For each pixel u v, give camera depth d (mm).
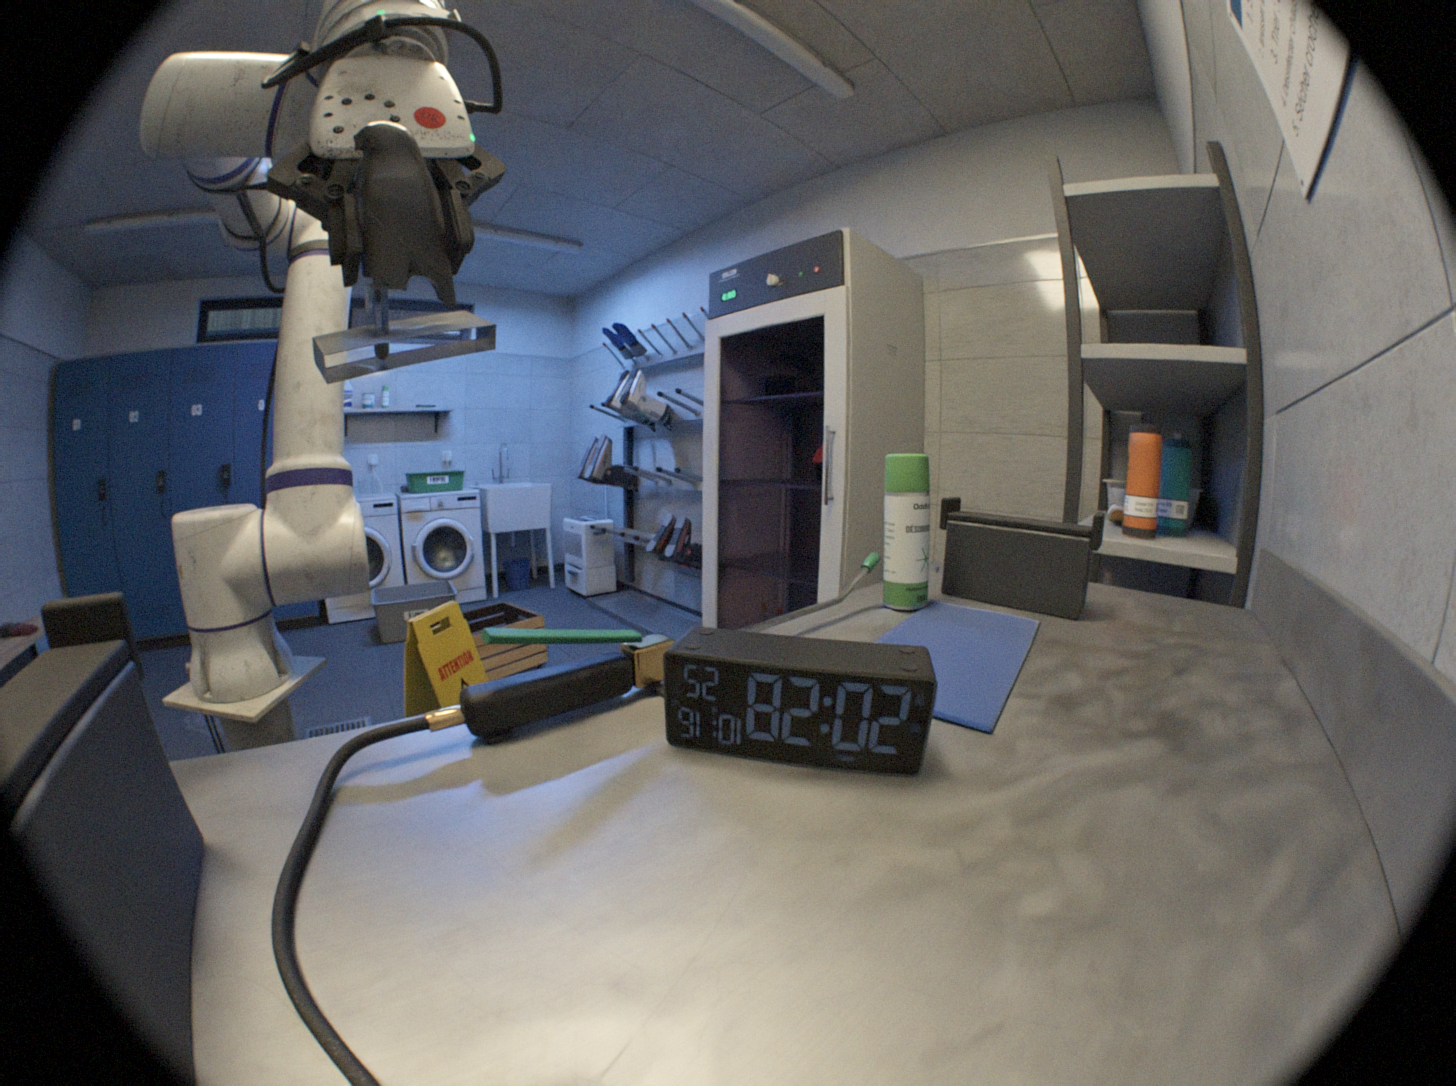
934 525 1967
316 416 587
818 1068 94
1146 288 1032
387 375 3157
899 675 252
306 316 560
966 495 1848
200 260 1671
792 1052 101
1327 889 77
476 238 2632
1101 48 813
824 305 1542
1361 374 184
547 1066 88
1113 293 1141
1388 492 154
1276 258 349
